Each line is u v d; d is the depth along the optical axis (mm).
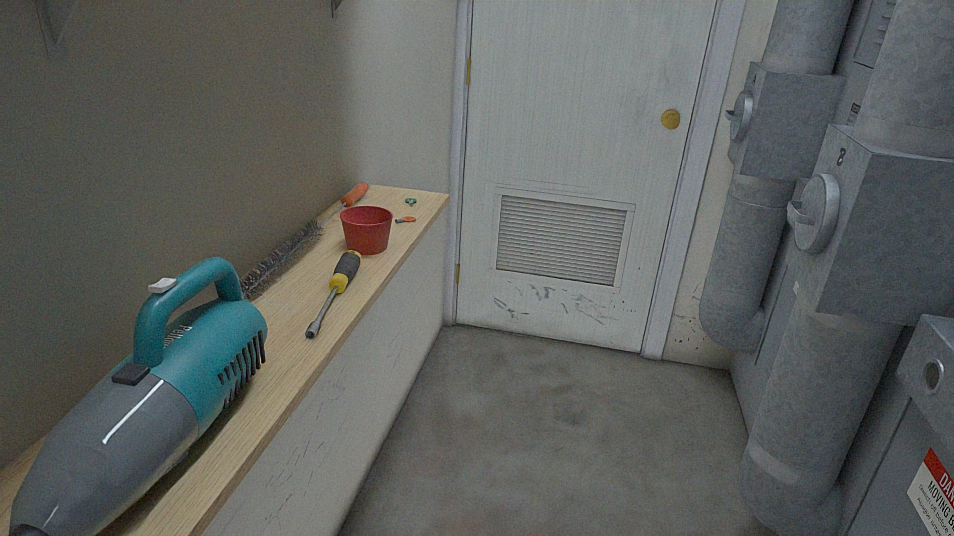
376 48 1385
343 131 1271
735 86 1984
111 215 677
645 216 2231
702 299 2135
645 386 2298
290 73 1020
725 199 2145
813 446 1265
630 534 1683
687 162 2102
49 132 585
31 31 551
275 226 1046
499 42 2078
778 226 1912
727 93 1998
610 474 1881
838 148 1124
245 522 1096
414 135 1779
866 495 1246
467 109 2214
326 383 1383
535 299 2473
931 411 986
